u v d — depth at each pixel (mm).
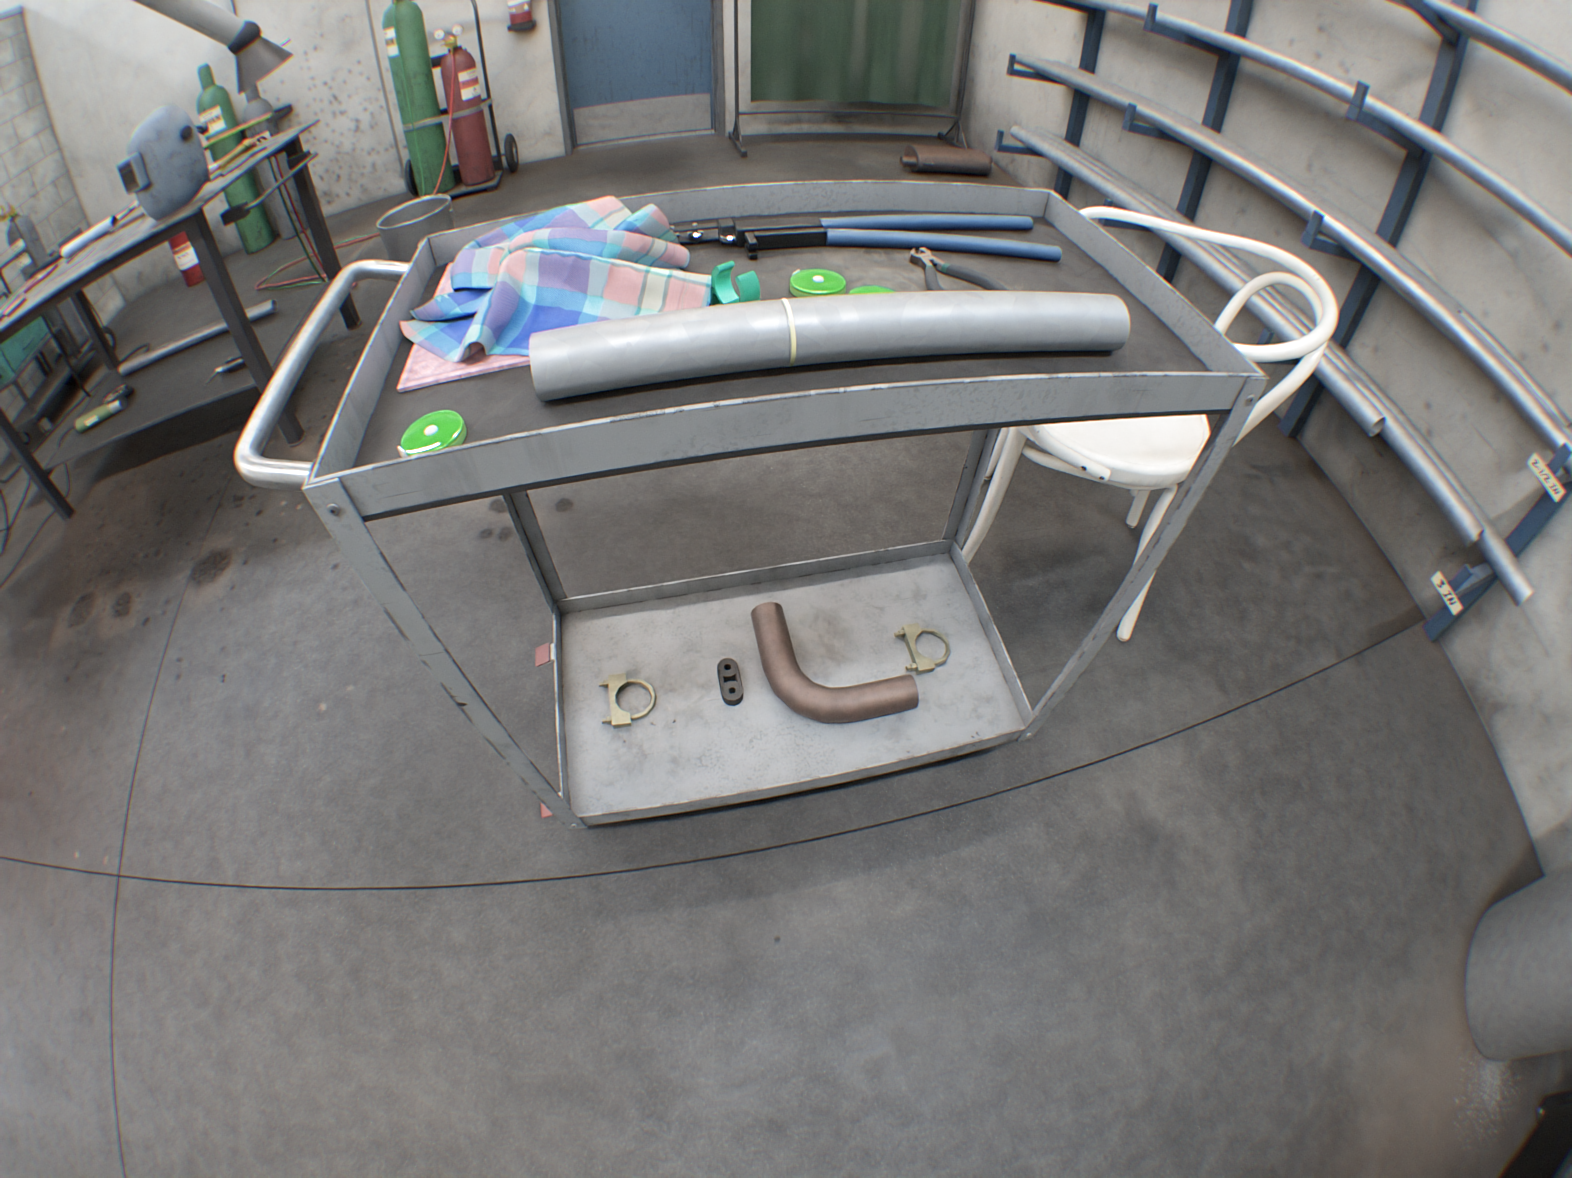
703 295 504
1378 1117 561
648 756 1001
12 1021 498
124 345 2414
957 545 1221
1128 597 702
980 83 3155
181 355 1716
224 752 1071
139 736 1060
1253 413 810
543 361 418
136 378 1663
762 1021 860
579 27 2834
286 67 2283
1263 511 1555
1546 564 852
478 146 2824
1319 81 990
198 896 865
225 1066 665
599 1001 869
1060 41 2330
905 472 1592
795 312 441
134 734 1061
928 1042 832
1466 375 1039
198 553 1420
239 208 1161
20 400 1942
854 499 1532
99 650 1194
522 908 957
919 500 1534
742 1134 741
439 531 1465
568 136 3271
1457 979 688
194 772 1031
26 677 1101
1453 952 733
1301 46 1149
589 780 972
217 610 1301
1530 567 909
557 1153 698
